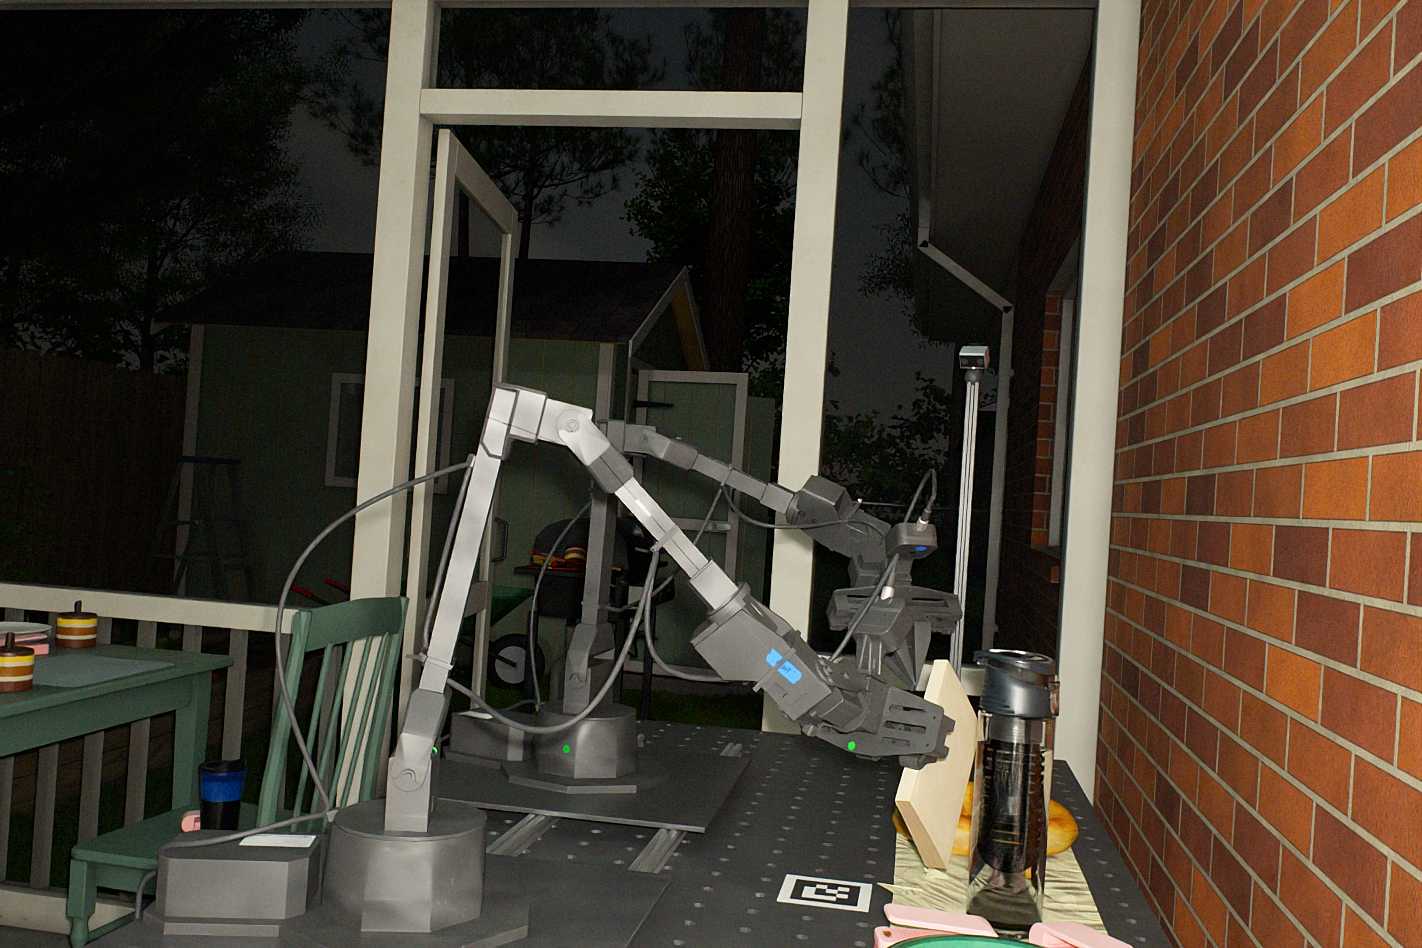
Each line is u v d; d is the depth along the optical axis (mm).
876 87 37190
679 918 1141
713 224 13461
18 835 3739
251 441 8002
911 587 1395
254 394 8008
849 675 1096
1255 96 1643
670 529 1039
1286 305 1436
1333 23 1321
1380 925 1036
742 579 9705
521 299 8121
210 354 8067
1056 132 4527
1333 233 1279
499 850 1245
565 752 1515
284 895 976
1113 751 2462
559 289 8313
